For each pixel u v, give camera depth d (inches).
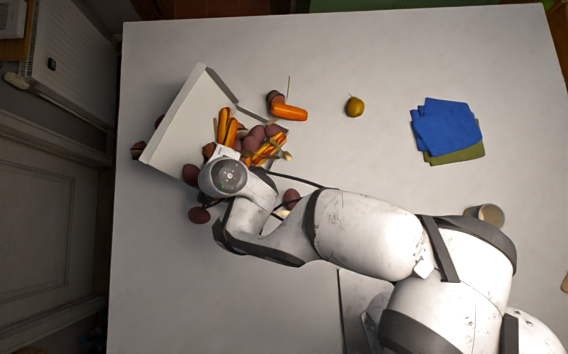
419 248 11.95
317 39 40.79
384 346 11.99
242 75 39.56
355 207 13.31
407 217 12.19
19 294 48.06
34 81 46.59
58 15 52.01
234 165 20.08
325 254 14.30
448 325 10.71
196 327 33.19
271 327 33.27
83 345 57.99
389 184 36.74
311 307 33.74
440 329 10.71
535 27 41.52
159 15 76.70
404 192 36.55
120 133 37.74
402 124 38.37
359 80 39.59
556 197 36.62
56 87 50.26
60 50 51.91
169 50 40.21
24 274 49.02
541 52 40.72
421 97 39.17
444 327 10.71
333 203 14.28
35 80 46.34
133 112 38.34
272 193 22.53
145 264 34.51
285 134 37.88
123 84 39.12
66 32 54.04
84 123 63.12
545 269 34.85
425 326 10.86
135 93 38.88
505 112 38.86
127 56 39.96
